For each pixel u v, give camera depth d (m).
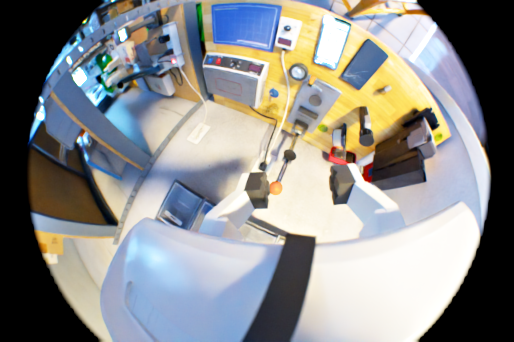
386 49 0.116
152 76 0.464
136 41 0.245
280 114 0.552
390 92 0.209
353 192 0.053
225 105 0.649
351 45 0.174
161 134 0.565
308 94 0.383
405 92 0.168
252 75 0.367
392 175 0.253
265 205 0.075
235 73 0.377
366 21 0.248
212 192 0.502
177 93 0.626
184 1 0.118
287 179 0.554
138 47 0.239
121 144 0.290
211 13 0.194
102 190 0.403
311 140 0.603
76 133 0.113
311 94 0.377
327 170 0.593
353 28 0.126
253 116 0.643
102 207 0.366
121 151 0.300
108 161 0.387
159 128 0.576
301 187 0.549
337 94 0.324
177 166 0.519
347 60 0.221
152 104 0.636
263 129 0.630
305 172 0.575
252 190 0.067
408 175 0.199
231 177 0.531
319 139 0.569
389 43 0.276
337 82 0.301
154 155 0.487
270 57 0.326
